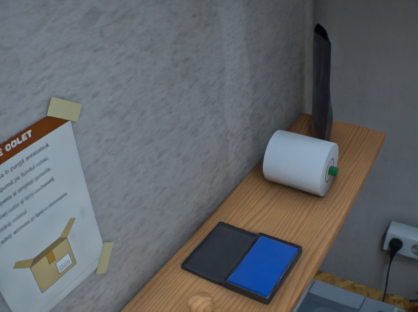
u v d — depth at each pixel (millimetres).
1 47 341
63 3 386
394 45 867
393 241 1048
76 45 415
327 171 724
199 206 701
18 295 414
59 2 381
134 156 535
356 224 1164
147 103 532
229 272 605
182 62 571
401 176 1012
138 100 516
